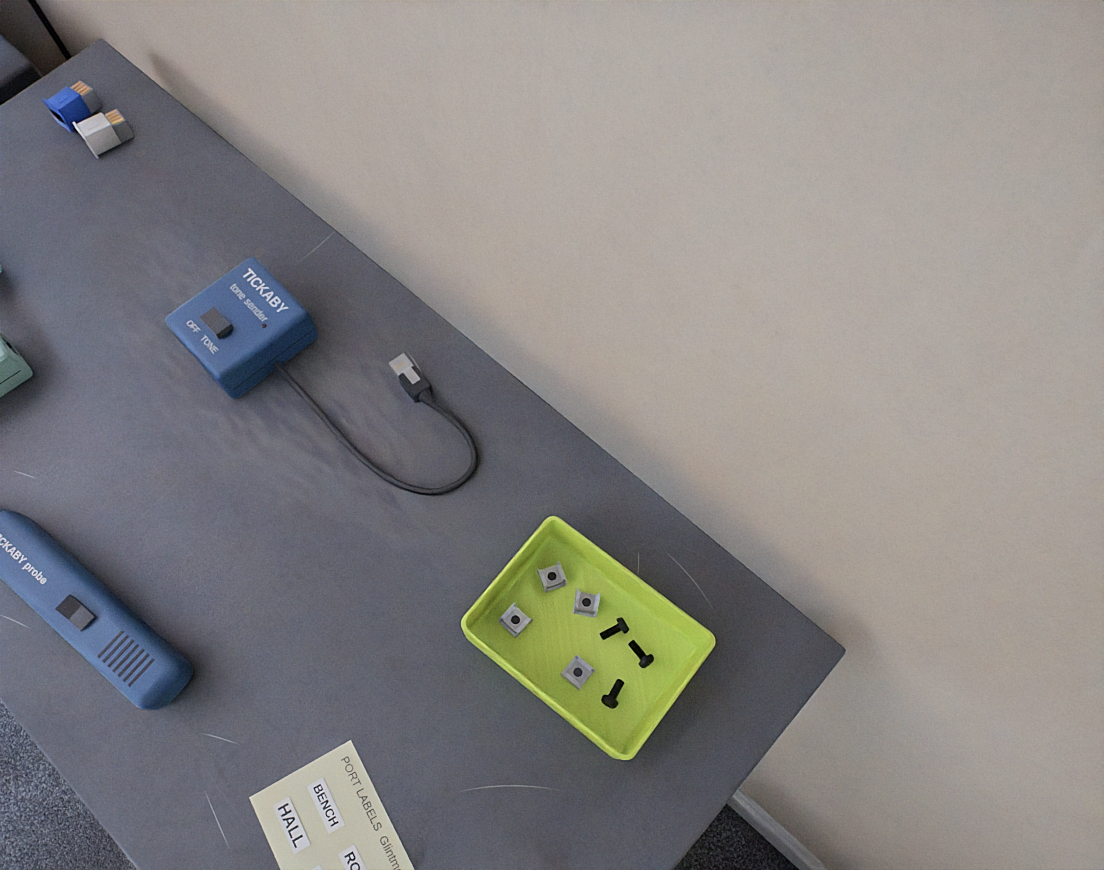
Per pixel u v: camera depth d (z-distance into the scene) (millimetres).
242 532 411
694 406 366
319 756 372
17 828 1177
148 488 421
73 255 474
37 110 515
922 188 196
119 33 581
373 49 337
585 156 286
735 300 285
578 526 410
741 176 237
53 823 1178
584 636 388
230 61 464
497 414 433
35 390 443
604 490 416
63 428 434
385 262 529
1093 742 330
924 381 245
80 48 696
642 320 343
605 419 456
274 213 483
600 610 392
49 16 692
